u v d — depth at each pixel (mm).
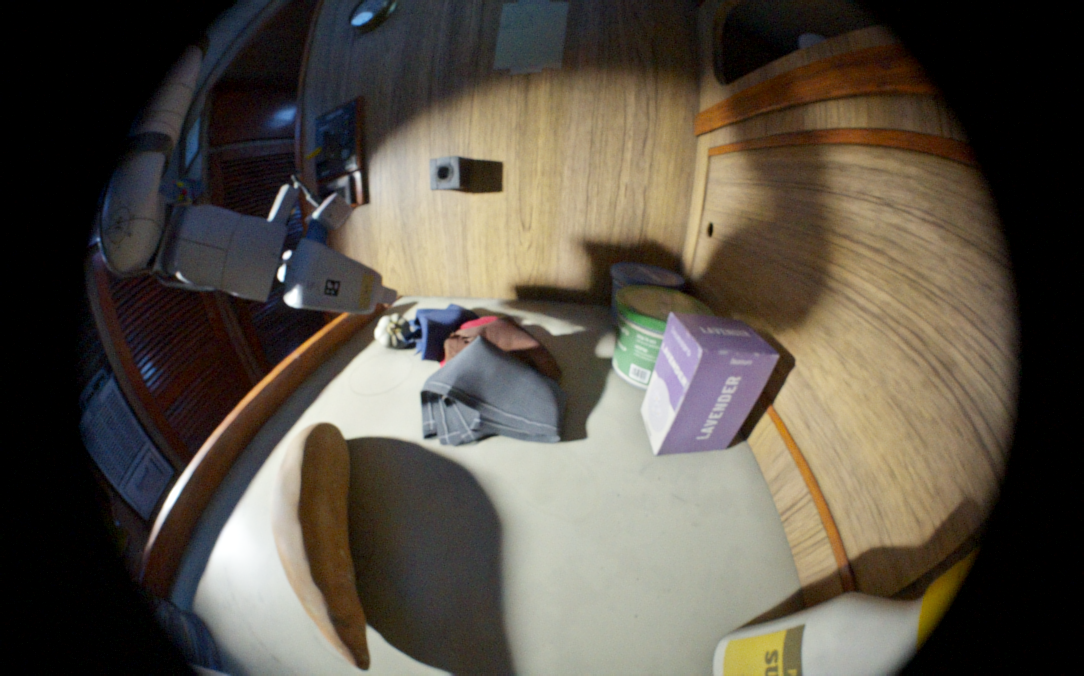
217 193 373
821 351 131
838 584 54
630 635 91
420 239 424
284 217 157
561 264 434
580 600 112
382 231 417
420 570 119
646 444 214
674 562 128
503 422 216
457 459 196
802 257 147
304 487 104
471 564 129
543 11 185
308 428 145
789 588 87
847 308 105
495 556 135
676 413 175
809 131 94
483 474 187
